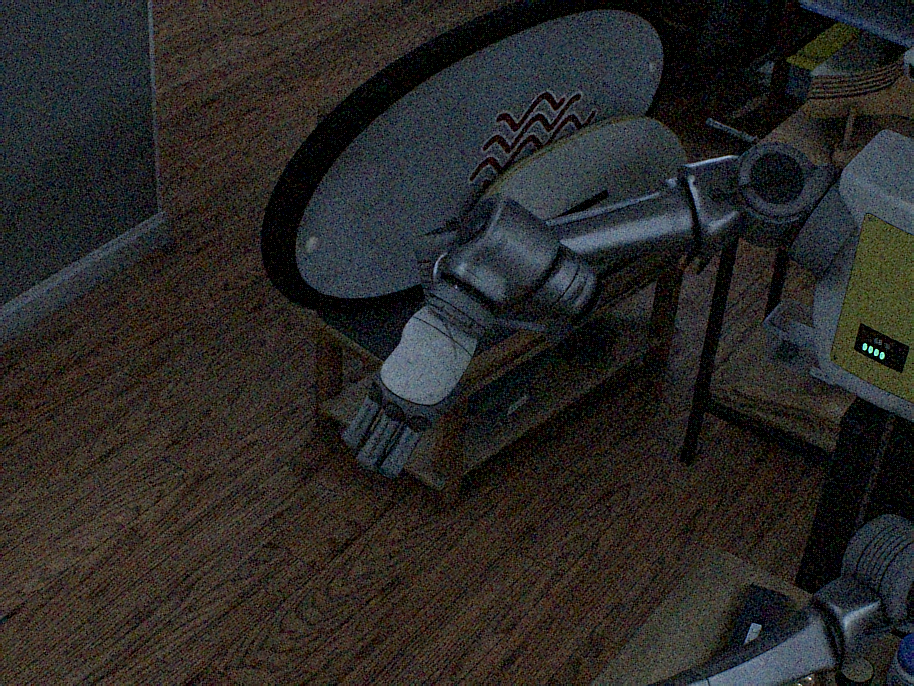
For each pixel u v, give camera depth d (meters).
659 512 3.174
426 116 2.914
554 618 2.910
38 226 3.481
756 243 1.756
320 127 2.764
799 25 4.848
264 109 4.530
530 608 2.929
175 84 4.642
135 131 3.640
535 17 3.030
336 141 2.749
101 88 3.471
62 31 3.281
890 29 3.943
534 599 2.949
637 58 3.389
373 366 3.096
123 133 3.605
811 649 1.420
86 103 3.449
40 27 3.217
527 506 3.169
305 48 4.891
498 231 1.326
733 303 3.827
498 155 3.145
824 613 1.430
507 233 1.329
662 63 3.477
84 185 3.562
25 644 2.759
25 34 3.187
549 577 3.001
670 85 4.826
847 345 1.729
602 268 3.256
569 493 3.209
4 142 3.272
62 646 2.764
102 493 3.119
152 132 3.696
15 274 3.479
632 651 1.719
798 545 3.109
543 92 3.171
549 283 1.355
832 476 2.073
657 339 3.516
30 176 3.389
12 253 3.442
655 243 1.701
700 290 3.866
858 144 2.959
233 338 3.586
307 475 3.208
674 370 3.582
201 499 3.126
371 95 2.786
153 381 3.435
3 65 3.170
